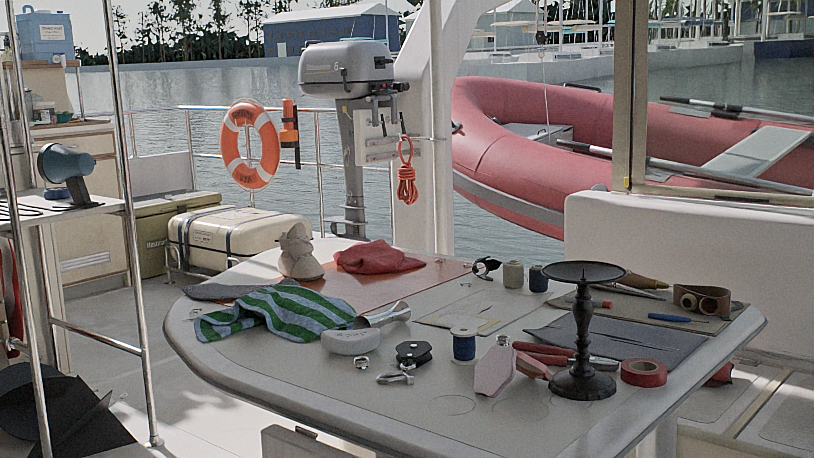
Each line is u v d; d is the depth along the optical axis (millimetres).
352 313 1371
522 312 1397
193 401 2821
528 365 1081
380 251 1797
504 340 1237
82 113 4337
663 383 1074
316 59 3421
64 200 2440
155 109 4952
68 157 2267
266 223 4051
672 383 1079
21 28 4134
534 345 1205
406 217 3681
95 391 2768
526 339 1265
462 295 1513
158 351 3335
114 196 4213
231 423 2636
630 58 2002
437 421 989
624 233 2002
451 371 1146
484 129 4044
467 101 4425
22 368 2661
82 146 4046
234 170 4663
